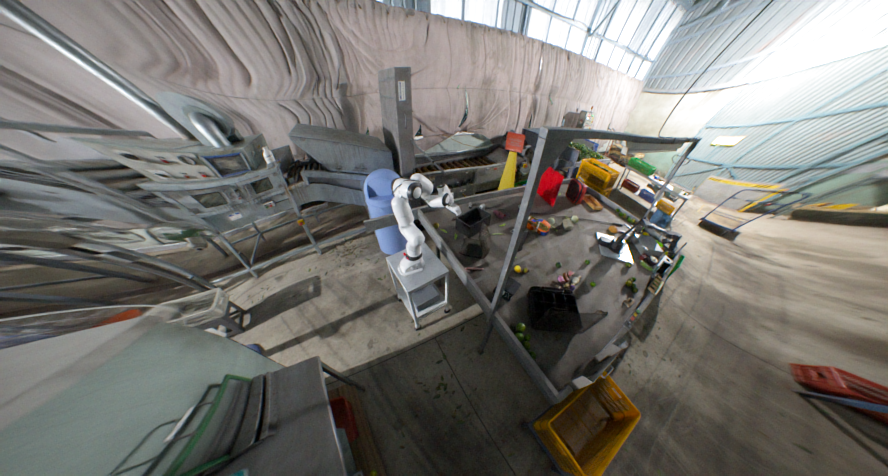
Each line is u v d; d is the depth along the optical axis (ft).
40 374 1.588
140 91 4.638
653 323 6.652
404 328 6.453
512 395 5.152
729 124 14.915
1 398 1.511
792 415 4.761
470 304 7.218
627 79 16.799
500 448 4.179
